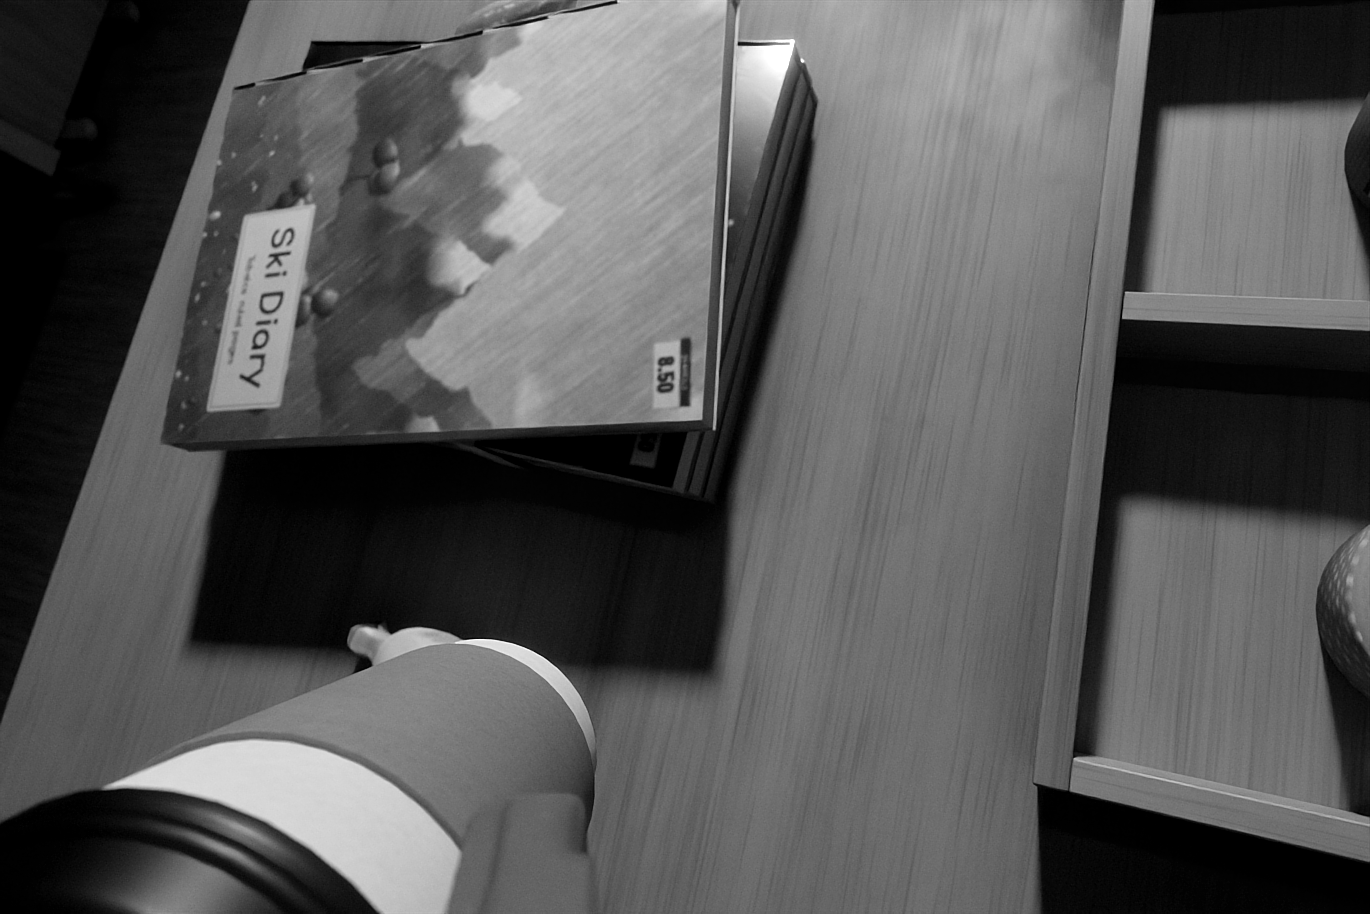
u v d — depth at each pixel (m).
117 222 1.671
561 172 0.302
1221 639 0.238
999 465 0.276
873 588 0.281
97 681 0.388
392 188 0.329
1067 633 0.222
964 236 0.298
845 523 0.289
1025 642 0.262
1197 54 0.277
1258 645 0.235
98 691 0.386
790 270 0.317
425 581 0.340
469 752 0.128
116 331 1.598
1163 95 0.277
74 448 1.563
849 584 0.284
